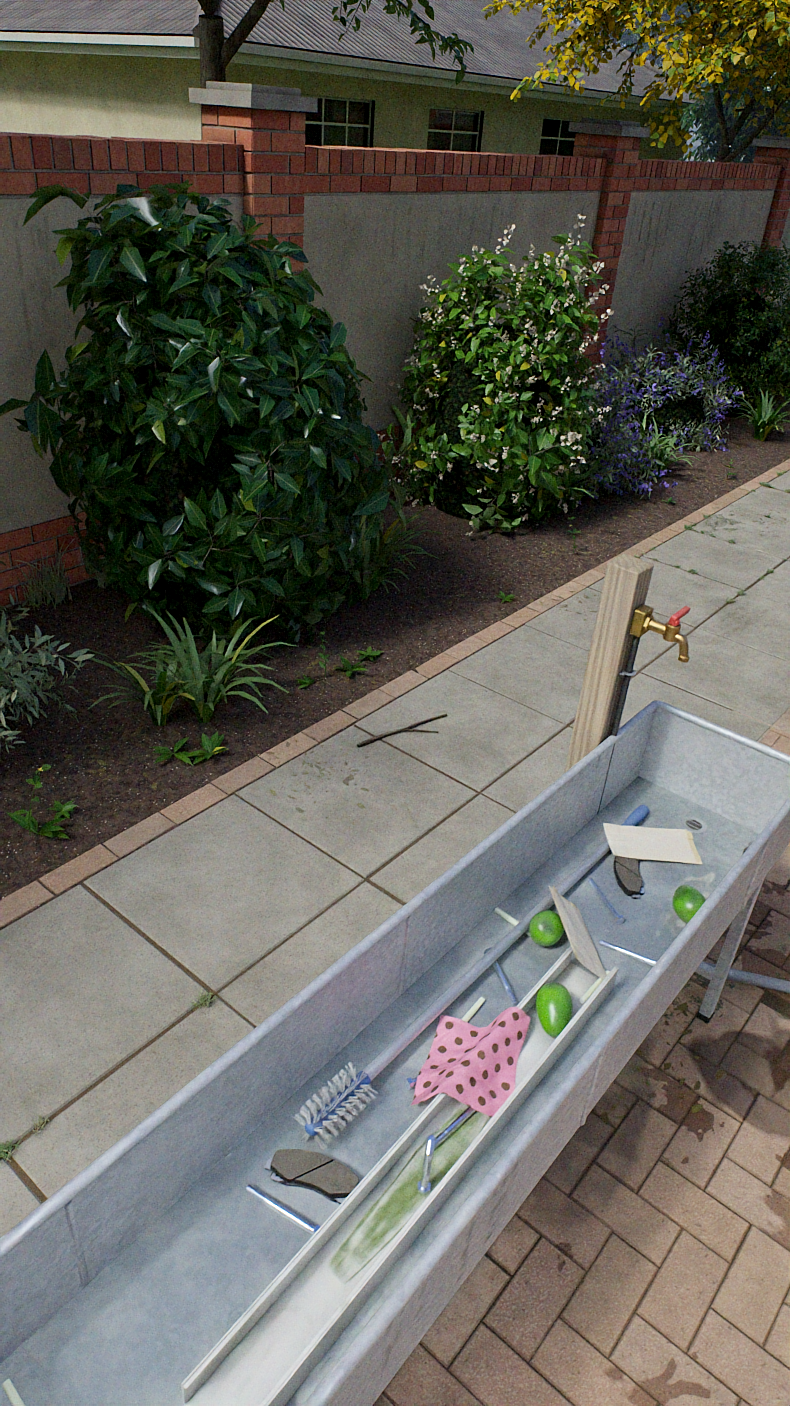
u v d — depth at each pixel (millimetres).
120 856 2835
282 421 3384
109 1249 1319
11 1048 2245
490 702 3731
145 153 3798
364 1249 1370
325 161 4521
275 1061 1486
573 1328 1808
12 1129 2071
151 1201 1357
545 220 6114
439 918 1777
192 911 2662
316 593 4277
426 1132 1536
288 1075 1541
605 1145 2139
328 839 2963
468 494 5326
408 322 5463
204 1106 1368
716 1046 2385
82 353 3932
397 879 2830
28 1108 2116
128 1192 1299
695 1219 2001
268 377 3232
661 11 10240
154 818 2994
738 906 1999
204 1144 1413
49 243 3646
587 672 2104
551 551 5108
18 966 2455
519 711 3688
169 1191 1386
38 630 3033
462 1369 1732
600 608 2018
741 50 9527
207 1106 1375
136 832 2932
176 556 3532
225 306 3283
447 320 5239
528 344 5033
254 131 4091
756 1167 2112
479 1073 1592
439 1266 1198
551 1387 1716
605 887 2067
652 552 5187
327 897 2746
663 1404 1708
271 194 4294
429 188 5155
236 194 4219
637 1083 2279
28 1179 1983
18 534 4033
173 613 3959
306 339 3385
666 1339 1799
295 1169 1452
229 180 4154
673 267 7762
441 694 3758
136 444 3344
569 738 3551
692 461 6154
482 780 3285
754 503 6015
